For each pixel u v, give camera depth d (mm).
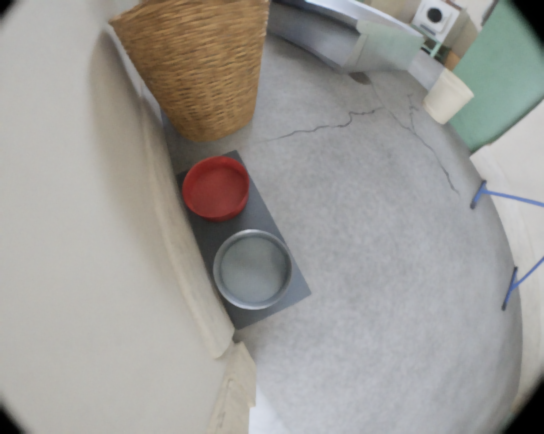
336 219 467
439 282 402
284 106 606
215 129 494
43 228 68
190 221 455
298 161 523
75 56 109
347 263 428
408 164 546
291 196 485
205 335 241
